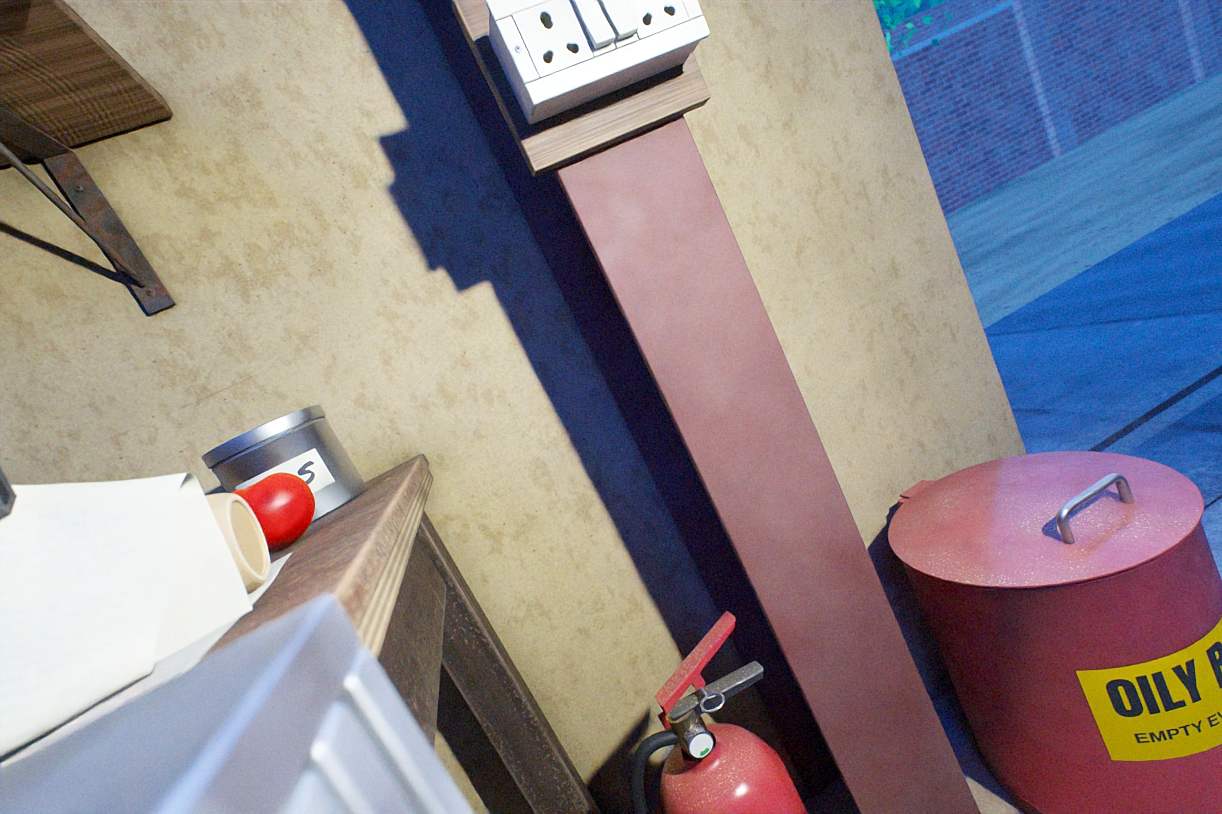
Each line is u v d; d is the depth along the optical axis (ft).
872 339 2.944
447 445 2.419
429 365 2.377
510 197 2.417
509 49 1.513
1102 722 2.040
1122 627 1.914
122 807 0.243
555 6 1.536
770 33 2.679
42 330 2.030
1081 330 7.185
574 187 1.804
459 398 2.418
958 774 2.393
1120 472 2.240
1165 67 30.238
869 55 2.825
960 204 27.593
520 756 2.271
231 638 0.753
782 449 2.066
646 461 2.623
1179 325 6.150
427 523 2.206
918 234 2.975
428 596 1.785
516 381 2.477
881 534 3.044
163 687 0.401
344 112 2.229
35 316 2.023
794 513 2.098
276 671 0.326
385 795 0.366
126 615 0.784
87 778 0.298
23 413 2.033
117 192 2.059
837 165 2.821
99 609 0.789
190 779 0.239
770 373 2.032
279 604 0.816
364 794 0.345
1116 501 2.084
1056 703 2.095
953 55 26.876
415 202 2.319
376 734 0.411
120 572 0.833
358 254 2.276
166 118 2.082
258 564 1.039
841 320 2.887
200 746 0.265
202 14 2.092
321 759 0.328
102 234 2.034
